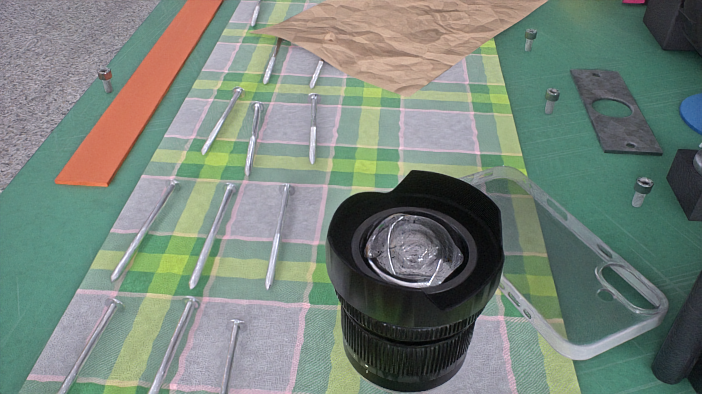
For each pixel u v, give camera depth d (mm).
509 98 544
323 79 559
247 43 615
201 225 403
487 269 270
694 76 581
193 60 593
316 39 596
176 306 350
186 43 615
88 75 2194
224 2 706
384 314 253
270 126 497
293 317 345
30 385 308
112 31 2481
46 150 473
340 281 262
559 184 449
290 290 360
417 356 277
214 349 327
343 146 476
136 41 624
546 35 648
